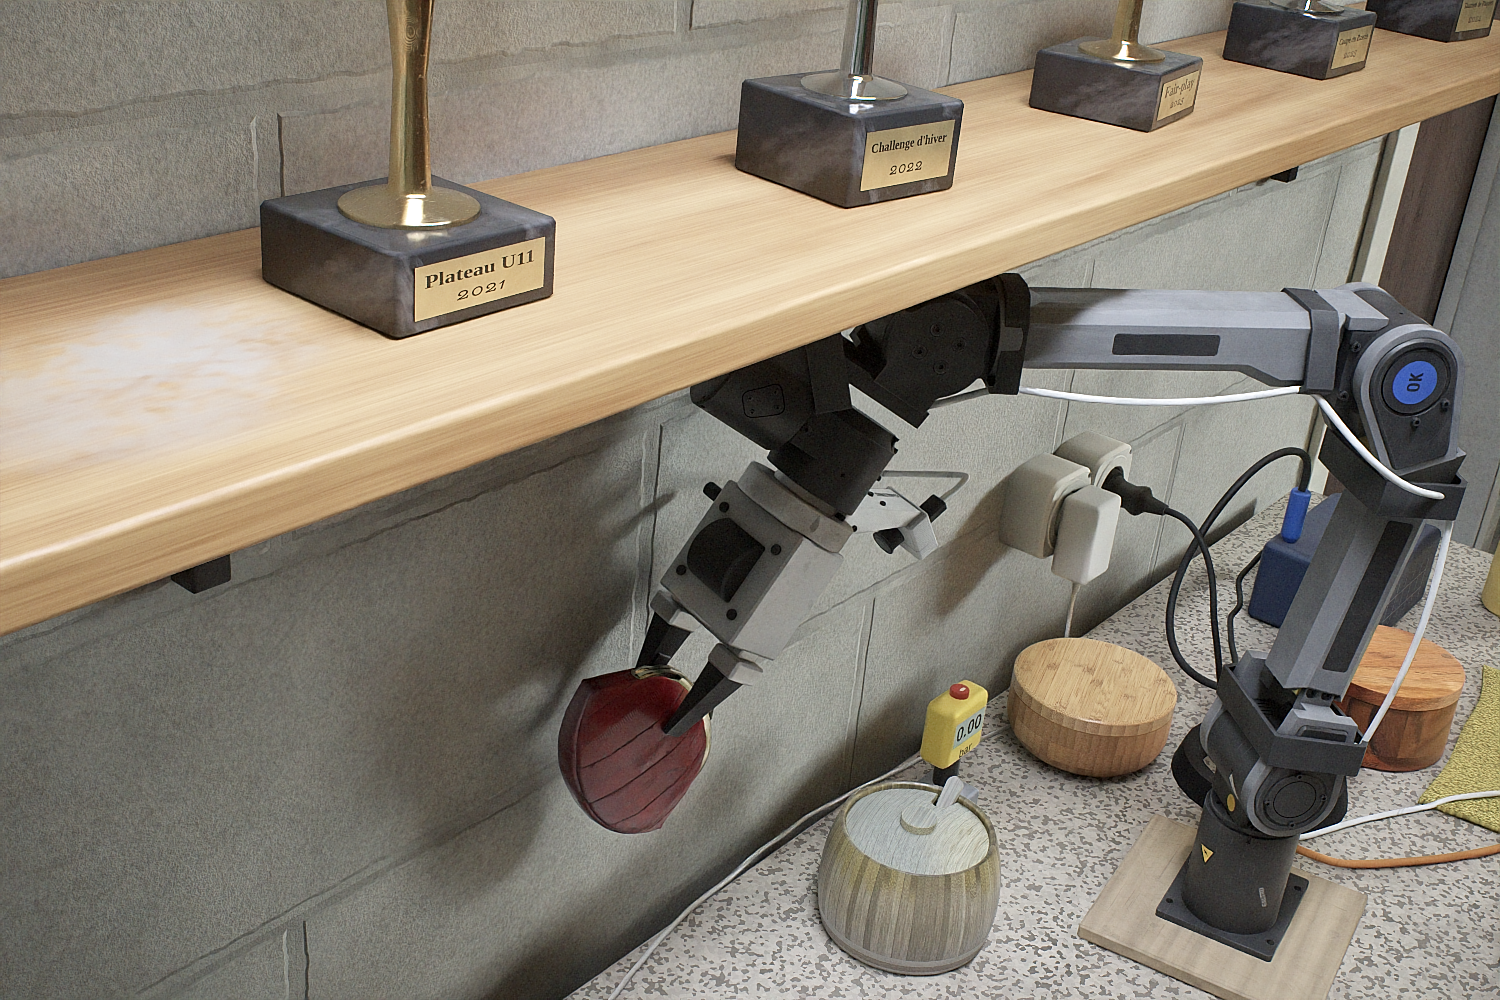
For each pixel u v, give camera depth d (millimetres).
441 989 994
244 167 693
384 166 749
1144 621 1550
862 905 1080
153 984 811
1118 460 1407
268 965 870
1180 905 1158
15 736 701
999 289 928
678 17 864
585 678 999
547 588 942
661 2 851
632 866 1112
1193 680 1463
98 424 518
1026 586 1452
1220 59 1244
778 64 941
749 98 829
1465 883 1235
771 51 932
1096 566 1357
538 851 1023
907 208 813
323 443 520
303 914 878
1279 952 1130
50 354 564
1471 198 2655
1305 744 1052
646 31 850
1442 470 990
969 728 1203
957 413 1246
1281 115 1084
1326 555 1050
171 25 645
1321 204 1694
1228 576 1647
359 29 713
